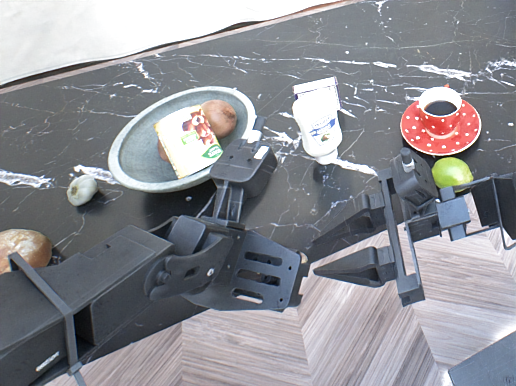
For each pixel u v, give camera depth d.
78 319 0.276
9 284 0.271
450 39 1.125
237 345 0.582
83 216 0.744
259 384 0.547
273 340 0.585
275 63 1.067
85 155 0.851
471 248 0.679
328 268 0.482
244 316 0.610
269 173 0.431
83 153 0.856
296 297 0.392
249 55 1.096
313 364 0.562
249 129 0.792
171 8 1.106
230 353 0.575
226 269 0.392
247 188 0.408
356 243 0.691
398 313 0.608
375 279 0.492
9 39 1.002
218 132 0.796
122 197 0.772
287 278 0.390
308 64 1.060
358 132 0.878
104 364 0.569
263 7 1.206
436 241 0.690
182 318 0.610
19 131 0.909
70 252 0.693
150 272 0.302
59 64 1.075
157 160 0.810
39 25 1.013
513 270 0.650
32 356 0.249
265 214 0.736
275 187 0.779
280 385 0.545
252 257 0.419
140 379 0.554
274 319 0.606
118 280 0.283
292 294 0.386
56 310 0.258
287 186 0.780
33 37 1.021
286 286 0.387
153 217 0.738
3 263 0.630
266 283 0.405
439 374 0.549
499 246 0.680
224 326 0.601
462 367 0.516
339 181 0.785
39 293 0.267
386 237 0.698
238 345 0.582
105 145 0.870
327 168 0.809
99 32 1.060
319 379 0.549
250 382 0.549
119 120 0.926
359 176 0.793
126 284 0.289
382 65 1.048
